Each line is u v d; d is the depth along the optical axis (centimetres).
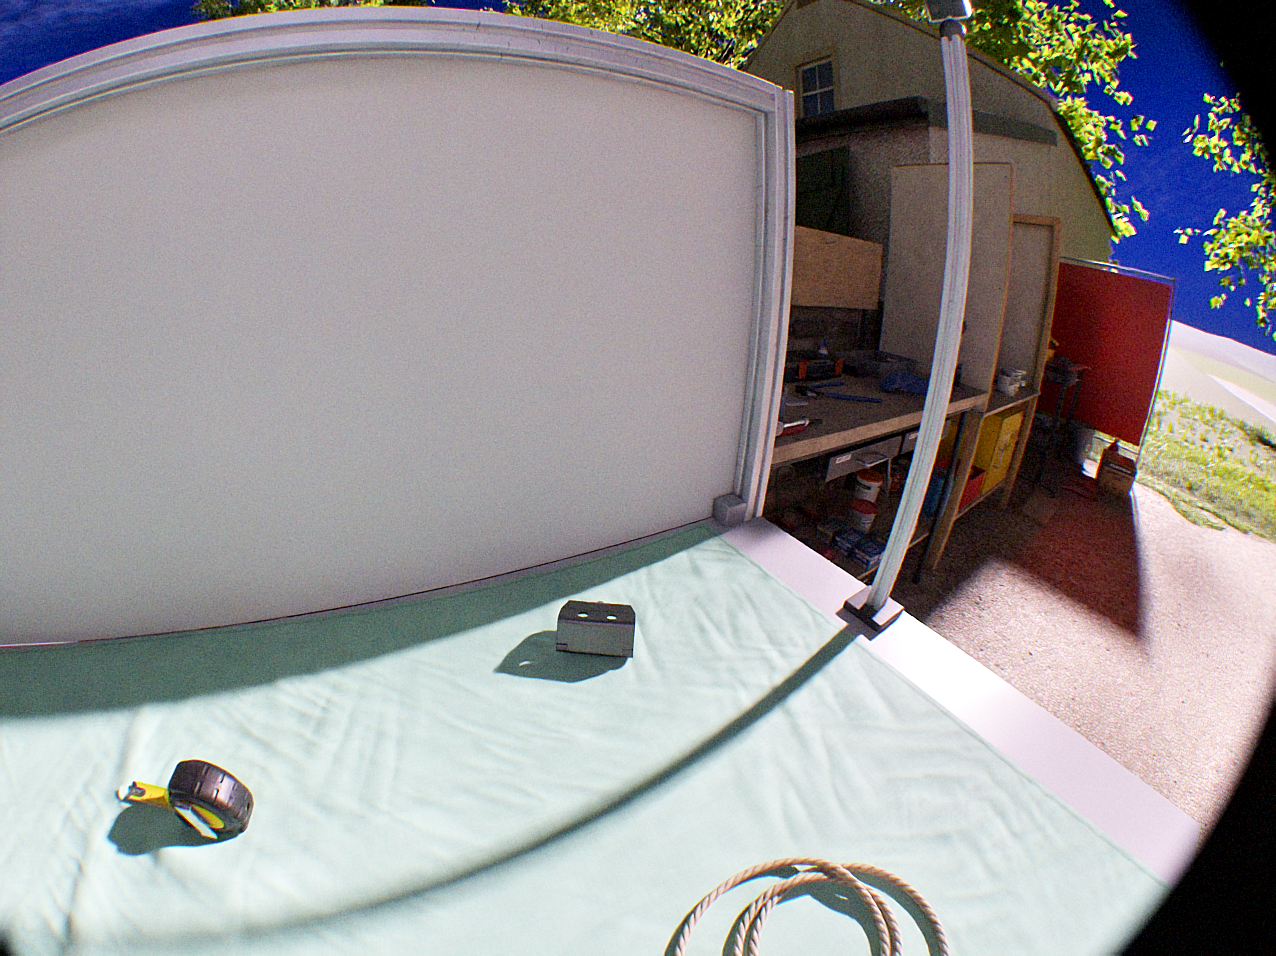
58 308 27.8
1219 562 95.0
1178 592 96.2
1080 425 252.9
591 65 39.2
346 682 40.0
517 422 52.5
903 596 151.6
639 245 51.2
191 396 37.0
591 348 53.1
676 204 51.2
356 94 34.3
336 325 41.3
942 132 167.9
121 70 21.0
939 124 151.5
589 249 49.0
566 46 36.4
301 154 34.4
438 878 22.9
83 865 13.9
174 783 20.3
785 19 476.1
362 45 30.3
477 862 24.4
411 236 41.4
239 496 42.1
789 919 18.3
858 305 159.1
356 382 43.9
